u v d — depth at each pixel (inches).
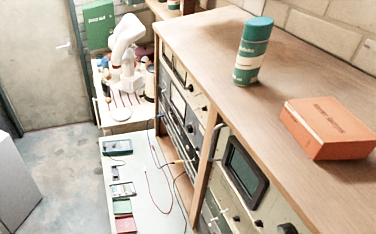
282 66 23.60
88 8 74.66
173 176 44.98
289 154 16.62
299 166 15.83
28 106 109.29
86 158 97.55
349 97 18.99
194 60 27.98
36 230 79.28
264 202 18.82
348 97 19.02
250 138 18.32
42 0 80.59
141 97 62.03
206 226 32.53
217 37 30.63
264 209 18.99
